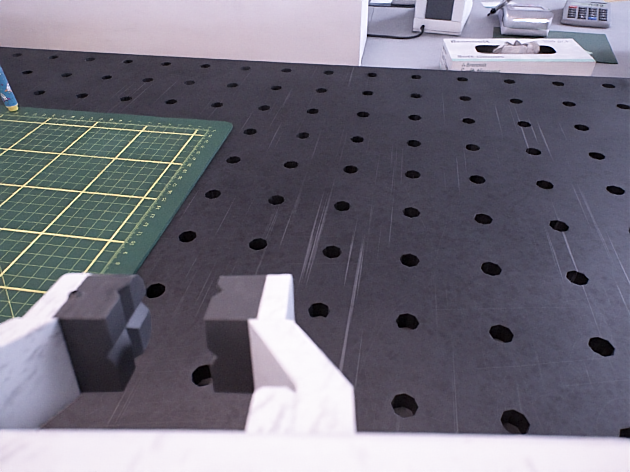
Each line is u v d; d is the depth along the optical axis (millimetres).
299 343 76
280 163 396
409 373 239
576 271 293
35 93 518
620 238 316
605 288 282
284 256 307
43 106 488
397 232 324
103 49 969
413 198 355
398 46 998
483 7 1212
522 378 236
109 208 346
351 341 254
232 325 84
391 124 448
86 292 90
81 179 377
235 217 340
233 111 474
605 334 256
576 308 270
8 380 78
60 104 492
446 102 483
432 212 341
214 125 446
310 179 377
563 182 368
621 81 516
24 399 81
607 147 408
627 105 471
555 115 456
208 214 343
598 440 51
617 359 244
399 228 328
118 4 906
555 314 267
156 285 291
